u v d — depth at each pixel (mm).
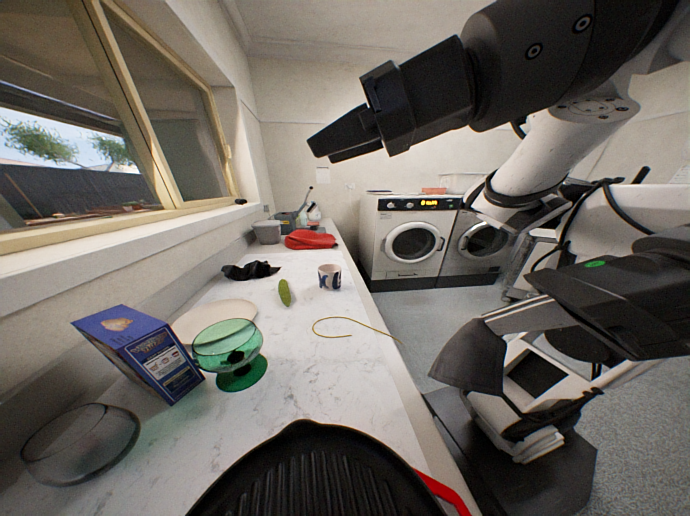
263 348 462
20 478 257
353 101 1822
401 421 318
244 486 246
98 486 250
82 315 386
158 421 319
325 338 492
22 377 305
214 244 889
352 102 1825
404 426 311
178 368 336
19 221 1419
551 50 114
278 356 440
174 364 328
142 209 4509
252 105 1646
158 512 230
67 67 1650
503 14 113
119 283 461
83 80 1783
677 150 1643
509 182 255
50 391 319
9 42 1363
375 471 259
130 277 488
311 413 329
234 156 1424
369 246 1967
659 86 1705
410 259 1879
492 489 644
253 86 1688
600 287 145
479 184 338
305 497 236
